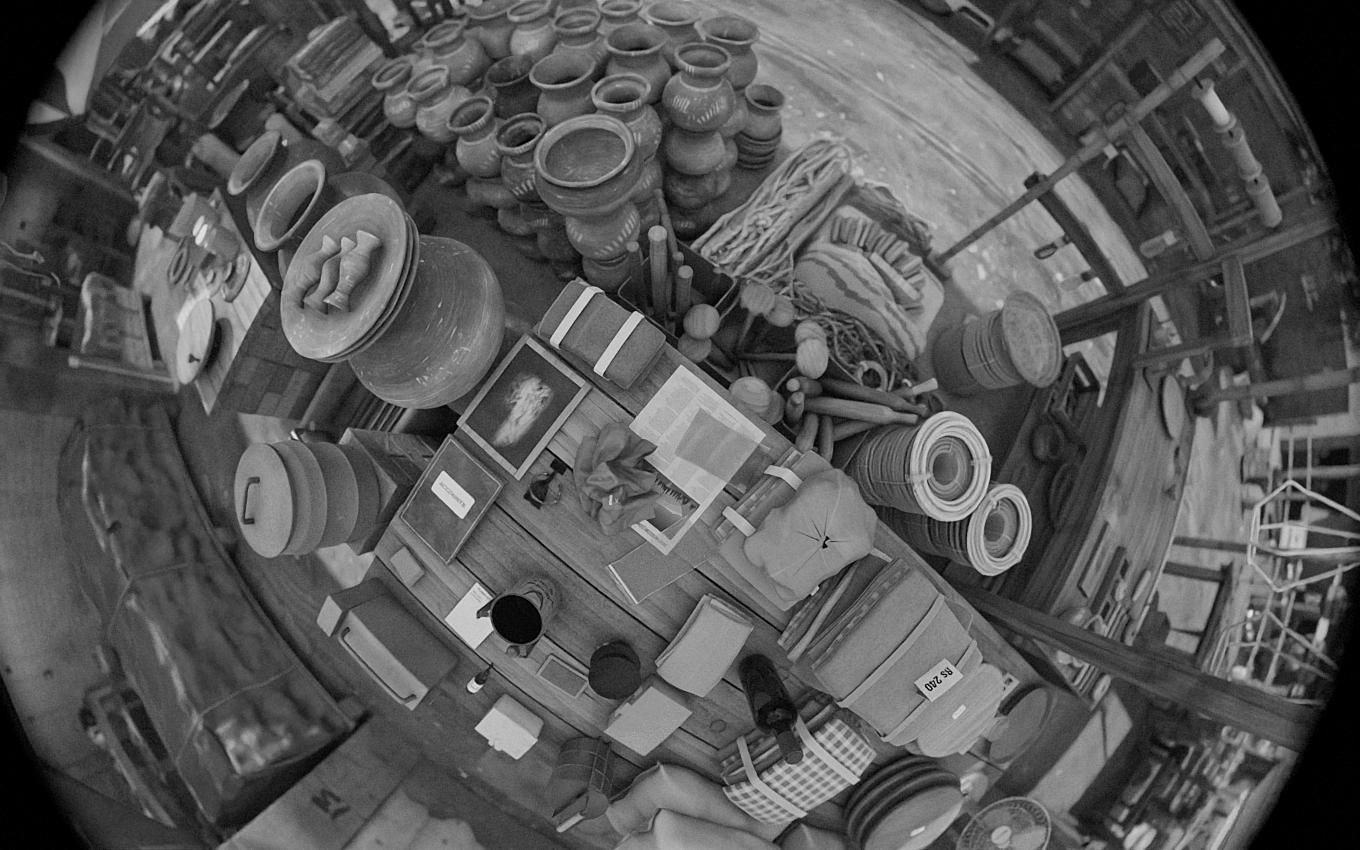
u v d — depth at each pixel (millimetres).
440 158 1112
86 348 696
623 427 748
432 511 739
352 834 726
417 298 547
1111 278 791
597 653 686
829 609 648
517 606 743
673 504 766
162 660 608
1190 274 458
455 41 762
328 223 437
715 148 996
